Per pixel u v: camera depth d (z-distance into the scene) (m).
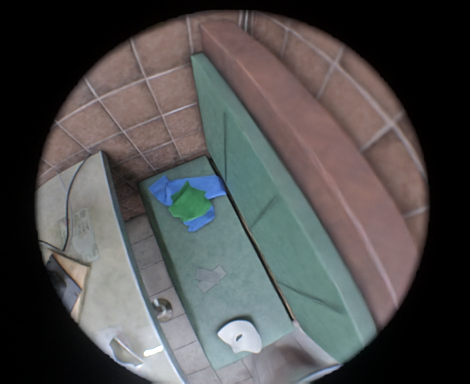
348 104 0.297
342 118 0.325
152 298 1.118
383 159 0.281
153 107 0.562
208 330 0.693
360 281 0.265
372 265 0.219
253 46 0.335
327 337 0.400
